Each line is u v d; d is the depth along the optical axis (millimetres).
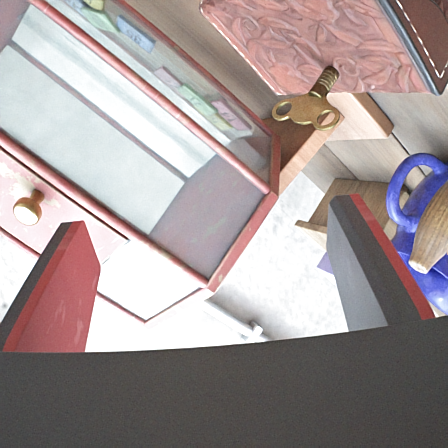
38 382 53
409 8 155
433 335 52
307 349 54
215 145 324
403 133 396
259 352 54
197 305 714
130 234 306
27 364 55
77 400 50
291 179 420
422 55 165
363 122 395
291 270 803
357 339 54
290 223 787
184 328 730
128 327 689
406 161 335
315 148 414
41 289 88
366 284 84
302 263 811
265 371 52
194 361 54
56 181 280
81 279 112
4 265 596
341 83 225
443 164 349
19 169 278
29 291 88
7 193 297
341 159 551
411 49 162
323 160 594
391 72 187
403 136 400
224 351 55
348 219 102
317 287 834
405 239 345
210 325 750
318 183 694
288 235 789
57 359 56
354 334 55
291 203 782
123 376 53
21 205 270
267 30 222
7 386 52
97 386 52
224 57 456
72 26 268
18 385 52
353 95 368
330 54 206
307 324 837
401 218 335
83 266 114
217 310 723
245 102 536
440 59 173
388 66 184
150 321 384
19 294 87
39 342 82
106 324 674
